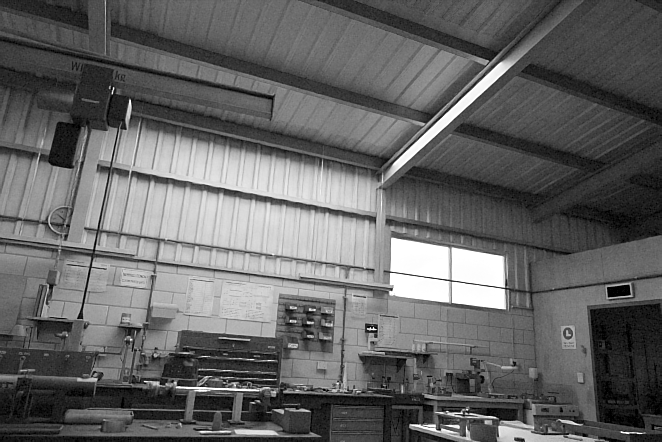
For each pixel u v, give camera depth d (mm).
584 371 6100
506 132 5901
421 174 6632
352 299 5963
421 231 6615
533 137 5997
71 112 2712
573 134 5936
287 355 5490
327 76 5027
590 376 6012
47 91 2707
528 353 6828
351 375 5732
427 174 6677
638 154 5964
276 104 5450
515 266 7104
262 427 2688
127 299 4984
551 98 5311
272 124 5763
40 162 4974
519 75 4749
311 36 4528
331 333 5752
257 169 5865
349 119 5702
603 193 7355
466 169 6759
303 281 5776
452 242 6776
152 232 5240
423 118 5491
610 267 6005
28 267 4710
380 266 6089
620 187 7229
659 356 7846
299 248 5860
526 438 3101
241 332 5353
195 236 5403
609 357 7412
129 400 3913
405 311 6218
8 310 4547
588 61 4824
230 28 4439
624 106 5230
